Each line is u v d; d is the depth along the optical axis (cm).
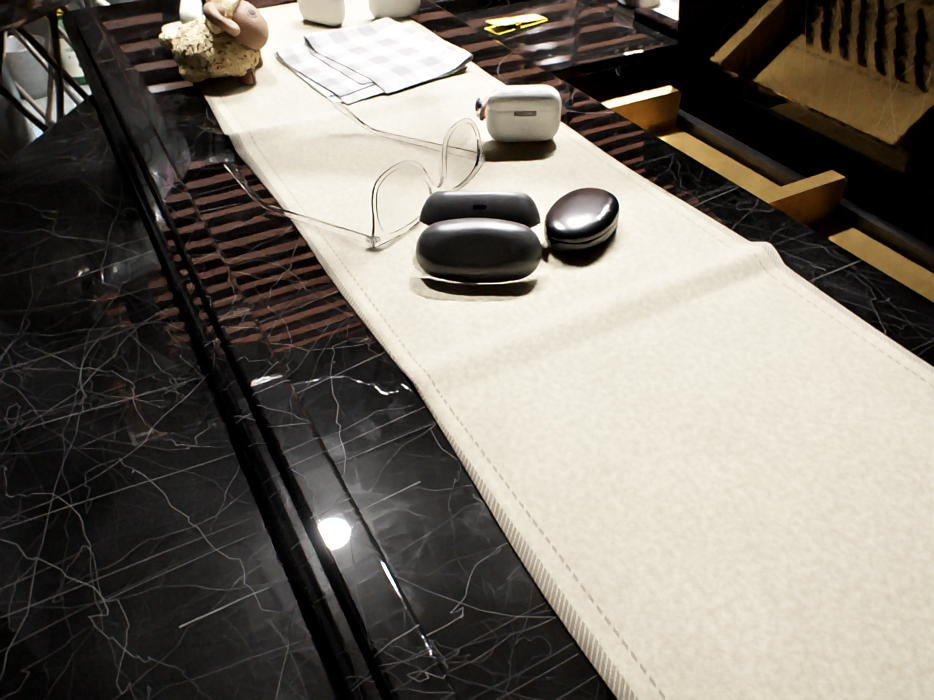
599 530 33.7
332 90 70.2
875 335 43.8
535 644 29.8
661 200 55.6
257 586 34.4
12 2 83.3
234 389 40.8
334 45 77.8
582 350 42.9
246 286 48.0
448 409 39.4
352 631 30.2
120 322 48.9
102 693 30.7
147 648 32.2
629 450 37.2
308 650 32.1
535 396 40.1
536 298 46.6
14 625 33.0
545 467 36.4
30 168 65.0
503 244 46.4
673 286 46.7
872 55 72.0
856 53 73.5
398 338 43.8
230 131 64.6
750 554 32.7
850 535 33.4
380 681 28.2
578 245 49.1
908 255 77.3
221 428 41.8
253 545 36.0
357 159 60.7
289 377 41.5
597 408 39.4
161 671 31.4
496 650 29.6
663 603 31.0
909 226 90.7
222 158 61.3
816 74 79.5
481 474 36.1
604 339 43.6
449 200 48.4
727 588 31.5
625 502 34.8
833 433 38.0
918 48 67.3
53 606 33.7
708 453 37.1
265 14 88.6
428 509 34.8
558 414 39.1
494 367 41.7
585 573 32.0
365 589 30.3
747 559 32.5
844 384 40.7
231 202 55.9
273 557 35.5
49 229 57.5
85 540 36.3
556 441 37.7
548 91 60.1
